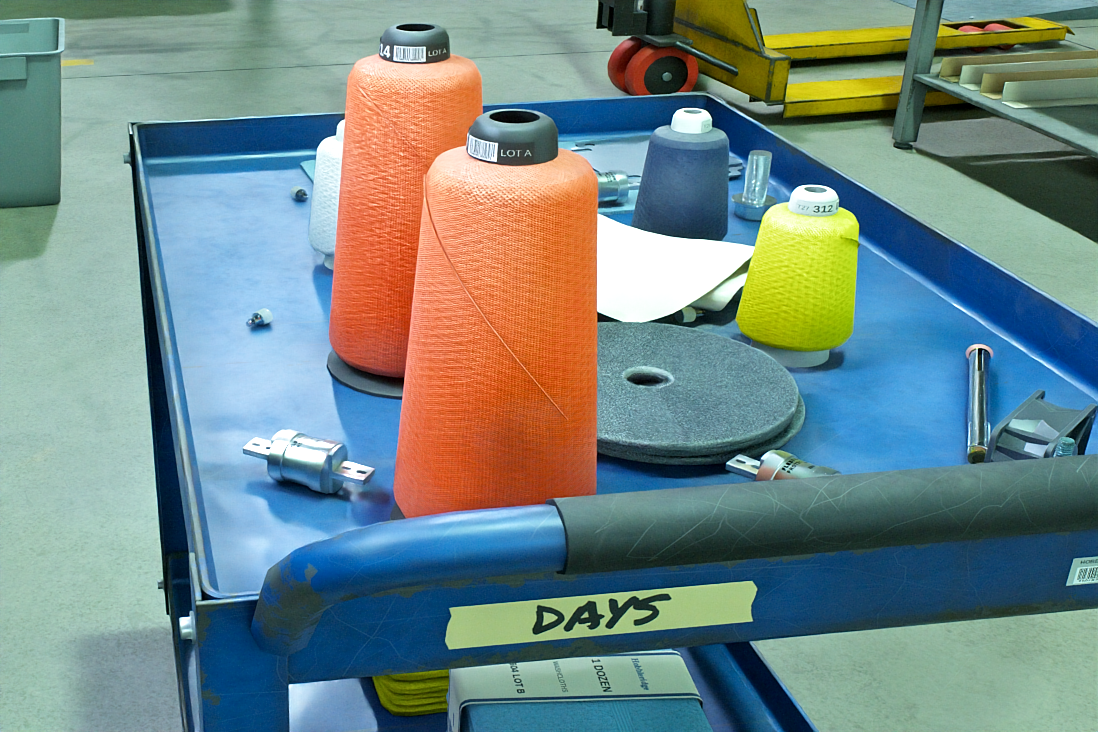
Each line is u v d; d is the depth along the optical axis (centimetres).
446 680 120.0
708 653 128.7
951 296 89.4
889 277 92.9
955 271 89.0
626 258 91.6
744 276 86.4
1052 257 256.9
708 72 358.0
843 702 144.6
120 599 164.4
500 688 102.0
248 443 70.8
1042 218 276.1
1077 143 261.0
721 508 45.2
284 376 81.3
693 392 73.6
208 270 97.0
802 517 45.1
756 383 74.3
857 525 45.4
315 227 95.1
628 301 85.4
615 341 79.6
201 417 76.8
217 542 65.2
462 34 443.1
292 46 433.0
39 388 216.6
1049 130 269.2
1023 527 46.3
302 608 47.5
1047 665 149.3
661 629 58.3
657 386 74.2
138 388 215.8
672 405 72.3
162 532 134.5
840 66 393.4
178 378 81.1
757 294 79.8
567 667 104.0
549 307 56.8
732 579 57.6
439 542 44.5
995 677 147.7
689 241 91.2
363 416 76.4
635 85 354.2
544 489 60.2
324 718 121.6
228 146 120.8
